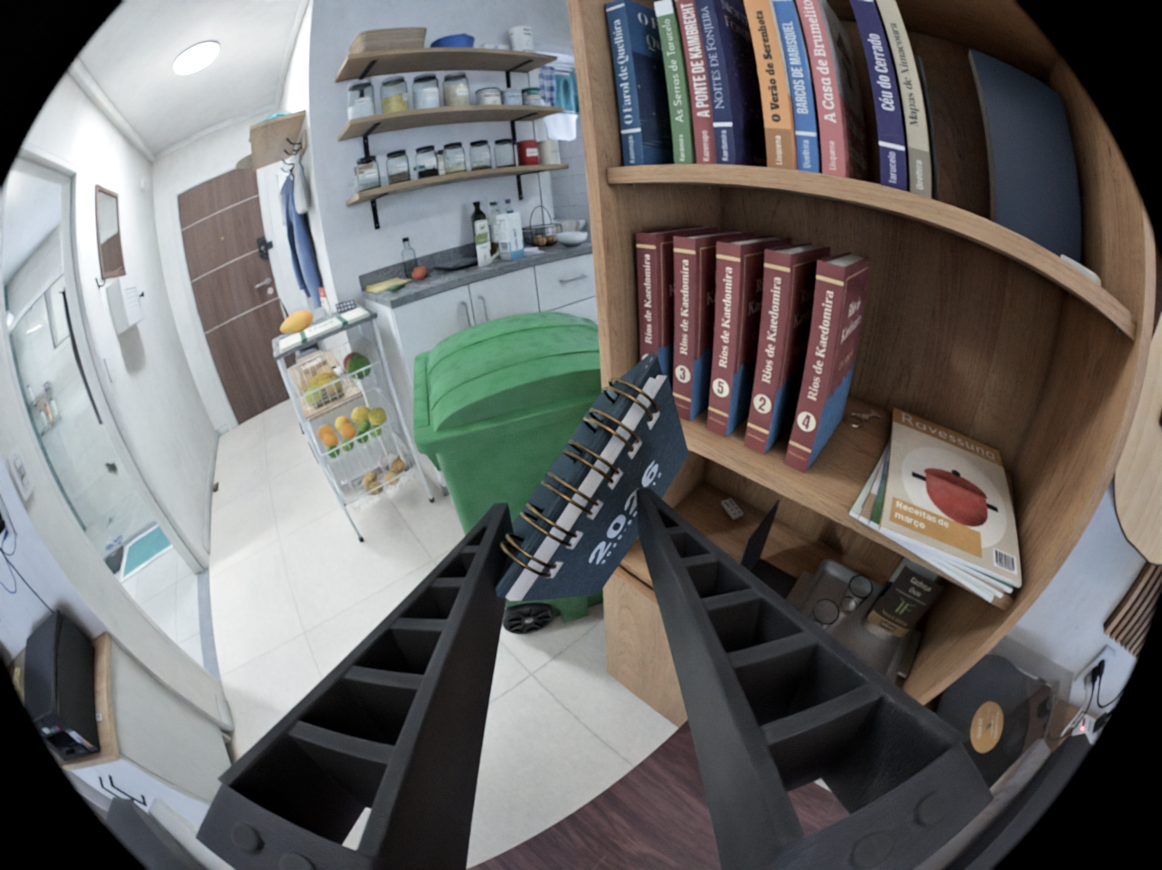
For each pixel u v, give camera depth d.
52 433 0.965
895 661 0.378
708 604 0.056
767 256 0.314
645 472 0.111
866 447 0.395
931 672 0.274
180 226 1.637
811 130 0.220
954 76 0.133
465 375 0.830
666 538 0.080
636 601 0.649
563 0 1.316
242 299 2.294
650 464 0.111
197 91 0.822
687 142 0.309
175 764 0.275
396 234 1.486
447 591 0.070
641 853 0.197
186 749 0.373
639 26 0.269
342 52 0.894
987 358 0.293
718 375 0.417
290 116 0.960
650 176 0.337
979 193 0.210
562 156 3.495
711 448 0.434
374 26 0.898
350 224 1.331
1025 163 0.099
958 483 0.286
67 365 1.049
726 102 0.253
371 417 1.520
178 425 1.592
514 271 1.495
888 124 0.161
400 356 1.352
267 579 1.310
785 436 0.433
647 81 0.311
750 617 0.056
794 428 0.367
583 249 1.659
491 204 1.637
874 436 0.409
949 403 0.364
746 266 0.348
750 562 0.573
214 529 1.554
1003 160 0.125
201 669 0.749
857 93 0.225
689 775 0.267
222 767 0.468
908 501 0.287
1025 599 0.142
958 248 0.275
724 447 0.429
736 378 0.410
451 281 1.326
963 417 0.349
